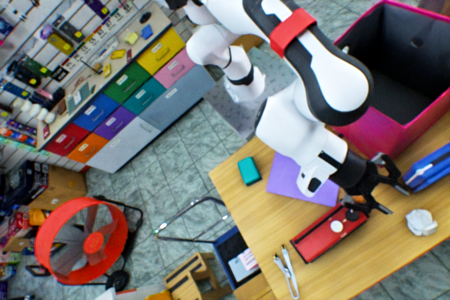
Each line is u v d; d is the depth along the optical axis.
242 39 2.156
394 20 0.579
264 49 2.268
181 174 2.168
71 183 2.585
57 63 1.844
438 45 0.531
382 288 1.246
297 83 0.414
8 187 2.197
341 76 0.305
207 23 0.666
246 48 2.256
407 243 0.586
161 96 2.052
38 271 2.610
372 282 0.590
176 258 1.881
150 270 1.949
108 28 1.832
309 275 0.660
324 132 0.418
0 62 1.651
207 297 1.310
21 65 1.697
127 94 1.876
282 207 0.765
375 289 1.258
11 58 1.677
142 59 1.720
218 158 2.048
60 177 2.508
